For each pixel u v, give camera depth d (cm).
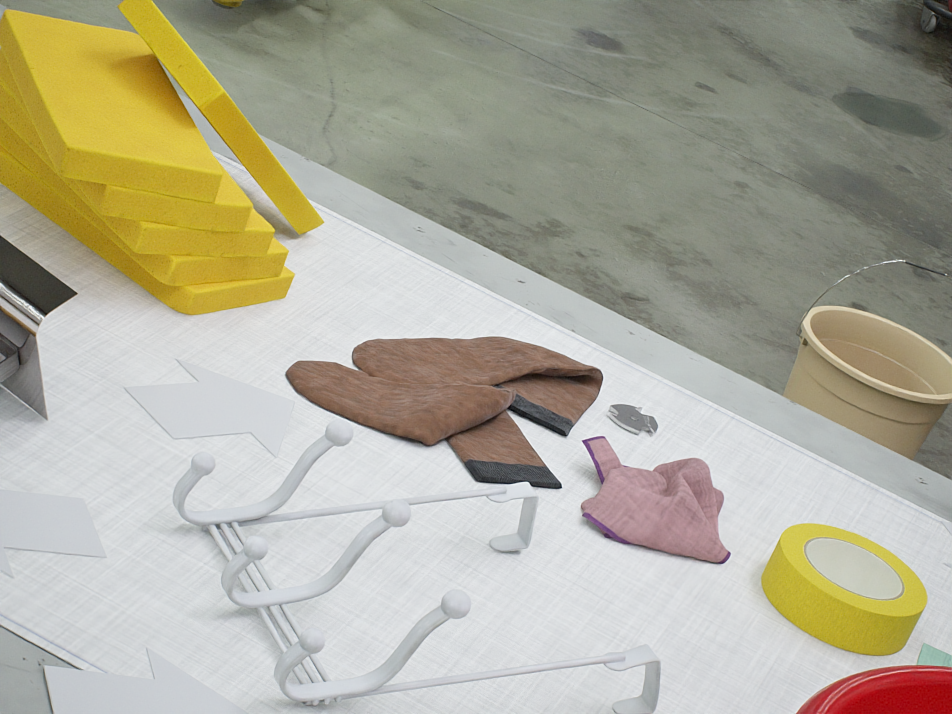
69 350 196.4
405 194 495.0
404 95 541.2
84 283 206.8
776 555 201.1
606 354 230.2
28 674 159.4
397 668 167.2
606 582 194.3
